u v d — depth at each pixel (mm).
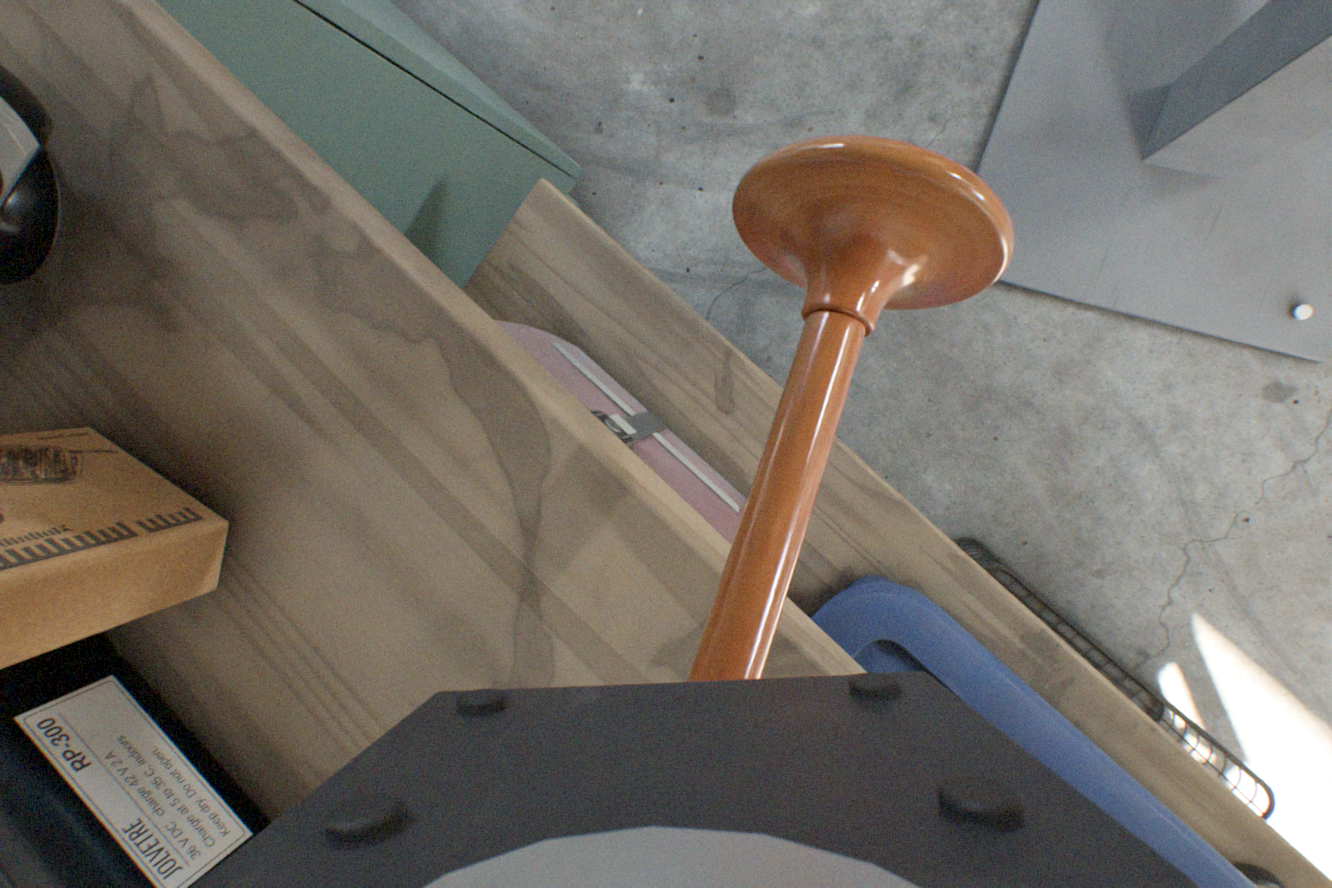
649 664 195
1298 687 893
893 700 78
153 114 222
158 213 227
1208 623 913
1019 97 891
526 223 679
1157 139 824
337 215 207
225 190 218
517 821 54
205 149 218
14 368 256
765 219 152
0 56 239
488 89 963
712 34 1004
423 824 54
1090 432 926
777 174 137
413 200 755
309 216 210
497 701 83
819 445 138
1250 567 892
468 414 202
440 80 659
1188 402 889
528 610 204
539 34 1080
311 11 514
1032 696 414
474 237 906
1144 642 938
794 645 182
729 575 135
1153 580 926
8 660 179
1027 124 892
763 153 1005
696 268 1055
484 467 202
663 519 188
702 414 651
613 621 196
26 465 209
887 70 943
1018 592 978
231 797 237
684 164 1040
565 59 1073
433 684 218
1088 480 934
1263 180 828
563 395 206
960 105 923
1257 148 736
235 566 236
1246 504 884
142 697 244
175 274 228
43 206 231
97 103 229
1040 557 963
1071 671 585
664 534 189
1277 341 843
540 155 888
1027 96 888
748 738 69
